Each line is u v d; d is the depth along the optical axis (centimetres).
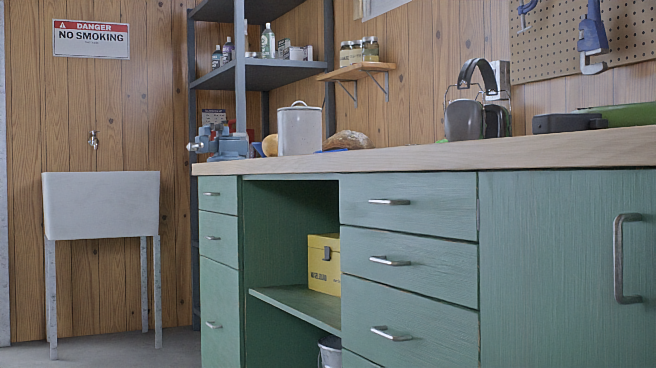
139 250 402.3
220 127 267.2
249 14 386.7
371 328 140.9
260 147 326.9
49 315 339.0
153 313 405.5
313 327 246.7
